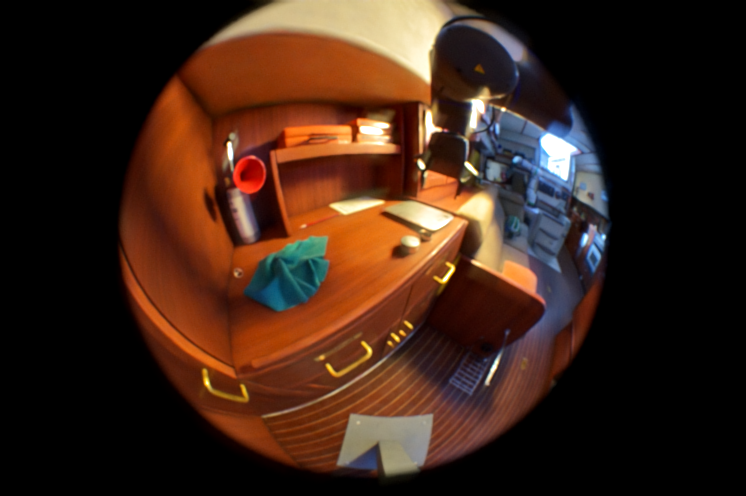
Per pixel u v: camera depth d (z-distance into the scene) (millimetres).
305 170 529
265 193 460
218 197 310
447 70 66
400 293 249
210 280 160
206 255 175
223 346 100
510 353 400
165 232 60
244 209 342
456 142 230
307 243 369
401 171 624
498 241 785
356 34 92
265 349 135
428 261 283
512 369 279
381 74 253
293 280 246
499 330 405
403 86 319
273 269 290
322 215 556
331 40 95
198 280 121
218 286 183
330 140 407
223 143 250
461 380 415
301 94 331
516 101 55
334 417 310
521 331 289
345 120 533
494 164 2198
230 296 206
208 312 112
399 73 238
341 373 186
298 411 304
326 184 613
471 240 514
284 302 216
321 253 344
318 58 154
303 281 264
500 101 76
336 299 231
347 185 683
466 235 529
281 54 102
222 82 86
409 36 115
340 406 383
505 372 297
